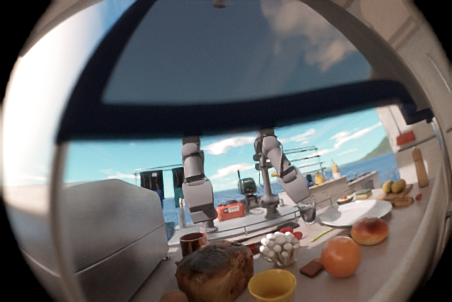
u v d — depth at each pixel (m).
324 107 0.083
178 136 0.075
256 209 1.906
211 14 0.142
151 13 0.108
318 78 0.089
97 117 0.057
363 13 0.467
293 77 0.094
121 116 0.065
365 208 0.383
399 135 1.026
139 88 0.075
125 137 0.062
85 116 0.053
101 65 0.065
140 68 0.080
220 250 0.224
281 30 0.114
